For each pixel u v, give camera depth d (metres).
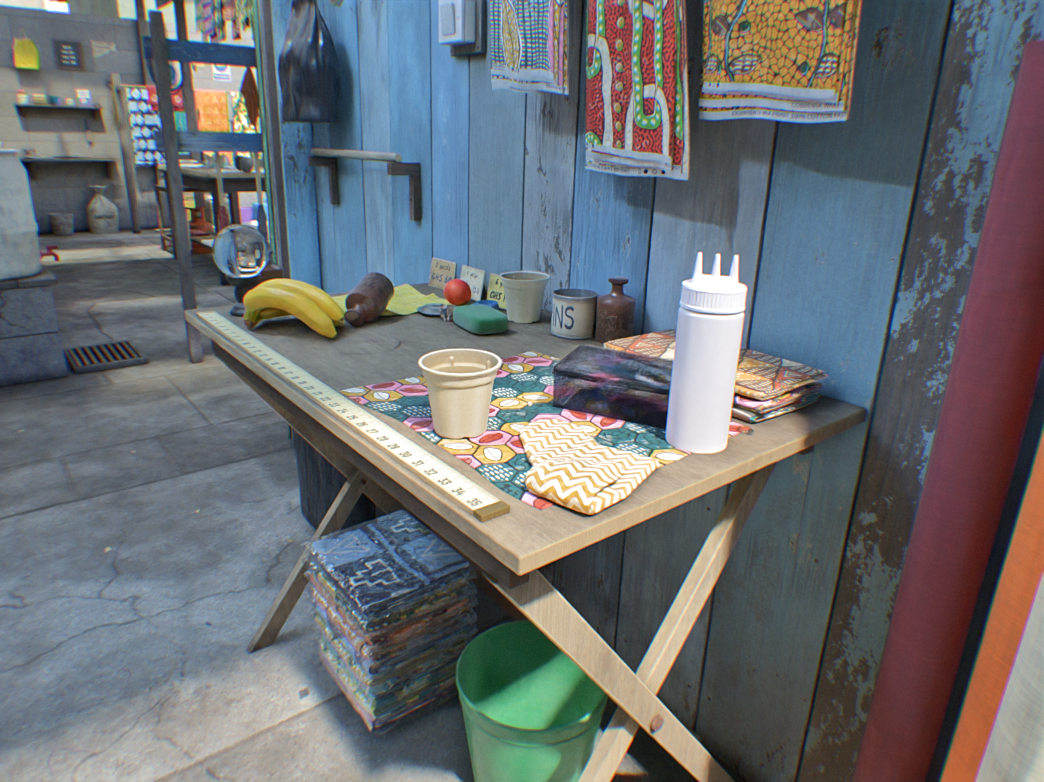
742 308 0.745
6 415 2.708
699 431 0.776
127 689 1.396
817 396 0.948
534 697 1.301
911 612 0.835
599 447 0.754
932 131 0.820
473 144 1.528
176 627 1.578
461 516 0.644
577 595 1.520
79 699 1.367
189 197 8.036
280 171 2.160
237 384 3.121
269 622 1.515
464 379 0.763
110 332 3.862
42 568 1.771
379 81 1.796
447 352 0.838
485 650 1.246
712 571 0.975
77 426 2.629
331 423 0.852
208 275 5.477
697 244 1.113
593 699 1.214
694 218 1.108
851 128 0.894
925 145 0.837
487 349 1.150
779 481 1.073
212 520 2.021
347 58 1.904
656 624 1.342
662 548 1.294
